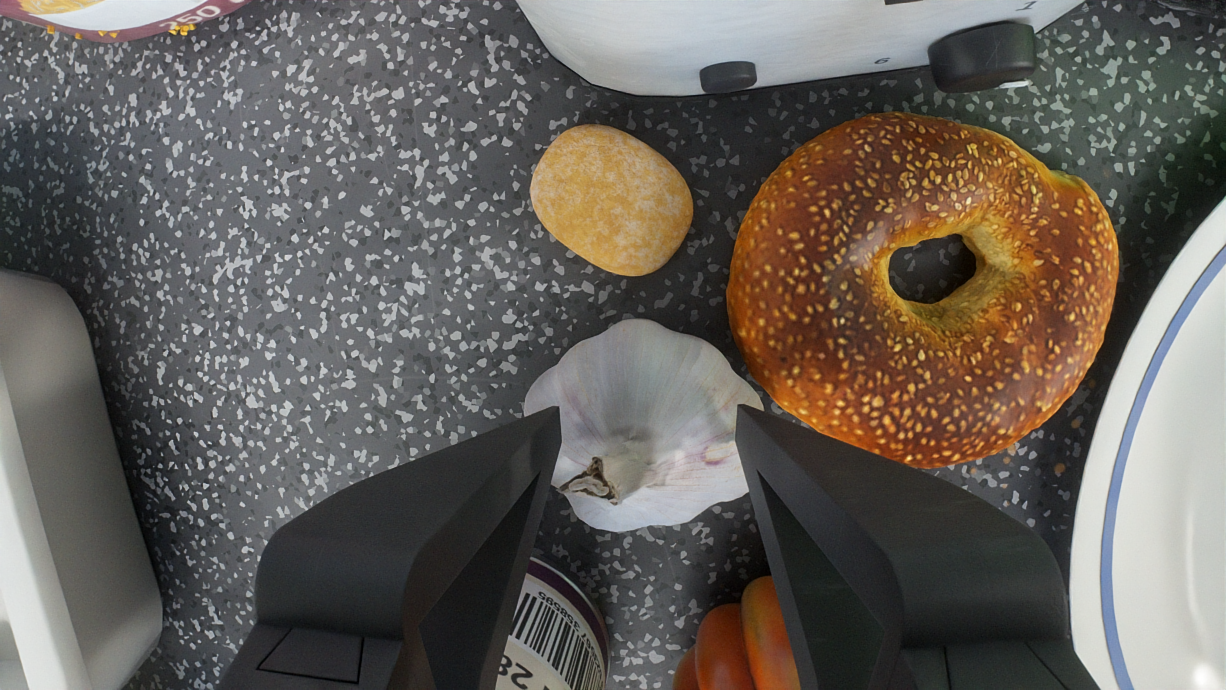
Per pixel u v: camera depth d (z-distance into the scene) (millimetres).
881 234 147
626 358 145
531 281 188
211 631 213
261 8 199
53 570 161
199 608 213
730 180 178
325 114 197
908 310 151
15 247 221
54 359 193
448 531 79
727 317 180
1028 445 167
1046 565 61
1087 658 146
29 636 156
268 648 65
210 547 211
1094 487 145
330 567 69
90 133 213
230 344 205
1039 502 167
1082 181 149
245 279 203
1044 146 163
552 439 136
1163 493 150
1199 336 145
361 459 199
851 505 79
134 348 212
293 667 63
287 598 68
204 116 204
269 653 65
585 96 184
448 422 194
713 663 143
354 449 199
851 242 146
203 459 209
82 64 213
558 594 177
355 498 85
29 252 220
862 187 146
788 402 156
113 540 198
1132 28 158
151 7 172
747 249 157
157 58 207
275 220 201
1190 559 152
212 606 212
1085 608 147
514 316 189
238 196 203
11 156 220
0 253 222
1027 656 58
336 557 70
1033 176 144
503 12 186
